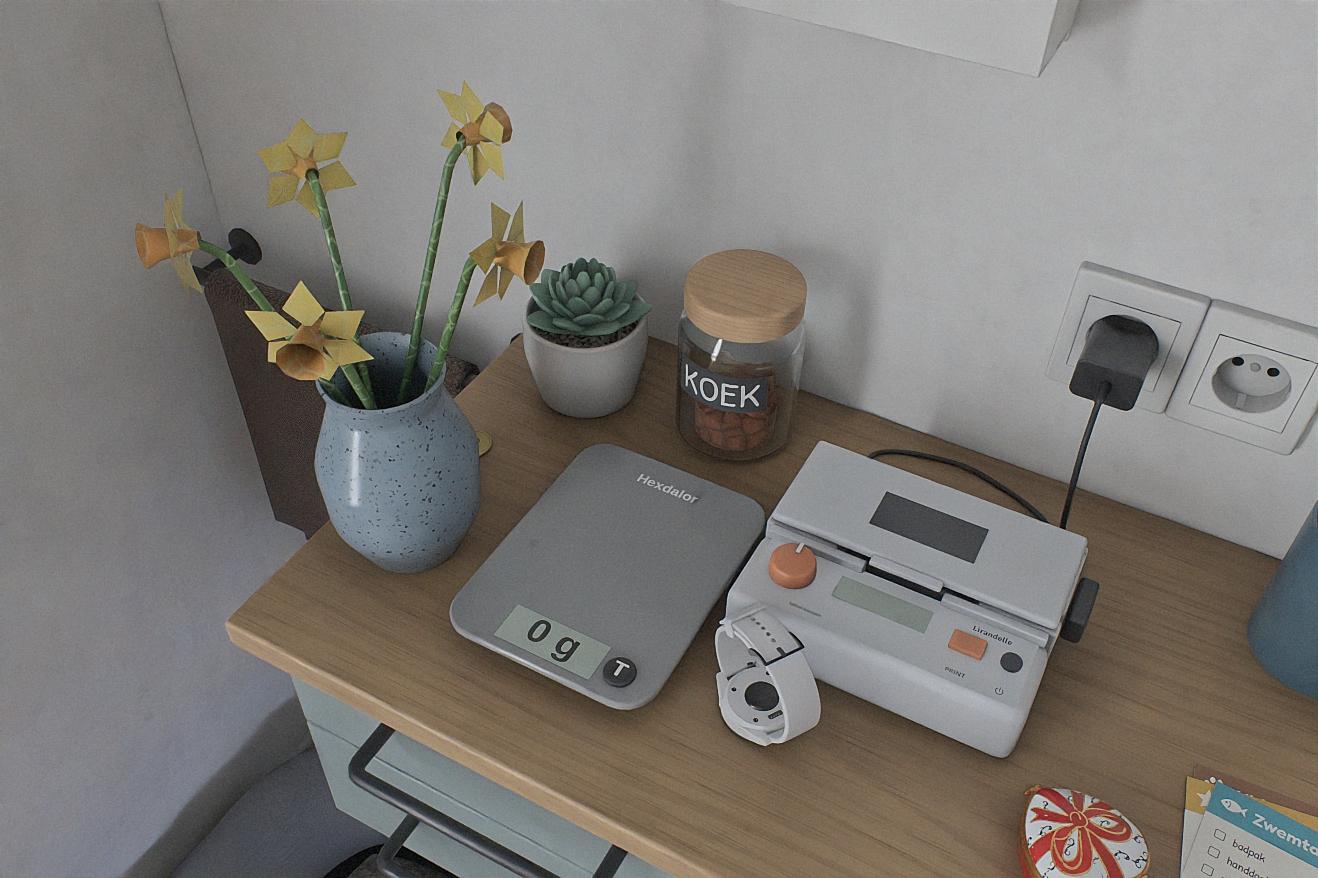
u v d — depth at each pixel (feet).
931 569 2.014
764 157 2.321
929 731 1.996
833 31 2.085
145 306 3.202
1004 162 2.081
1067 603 1.997
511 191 2.716
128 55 2.873
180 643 3.833
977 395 2.428
